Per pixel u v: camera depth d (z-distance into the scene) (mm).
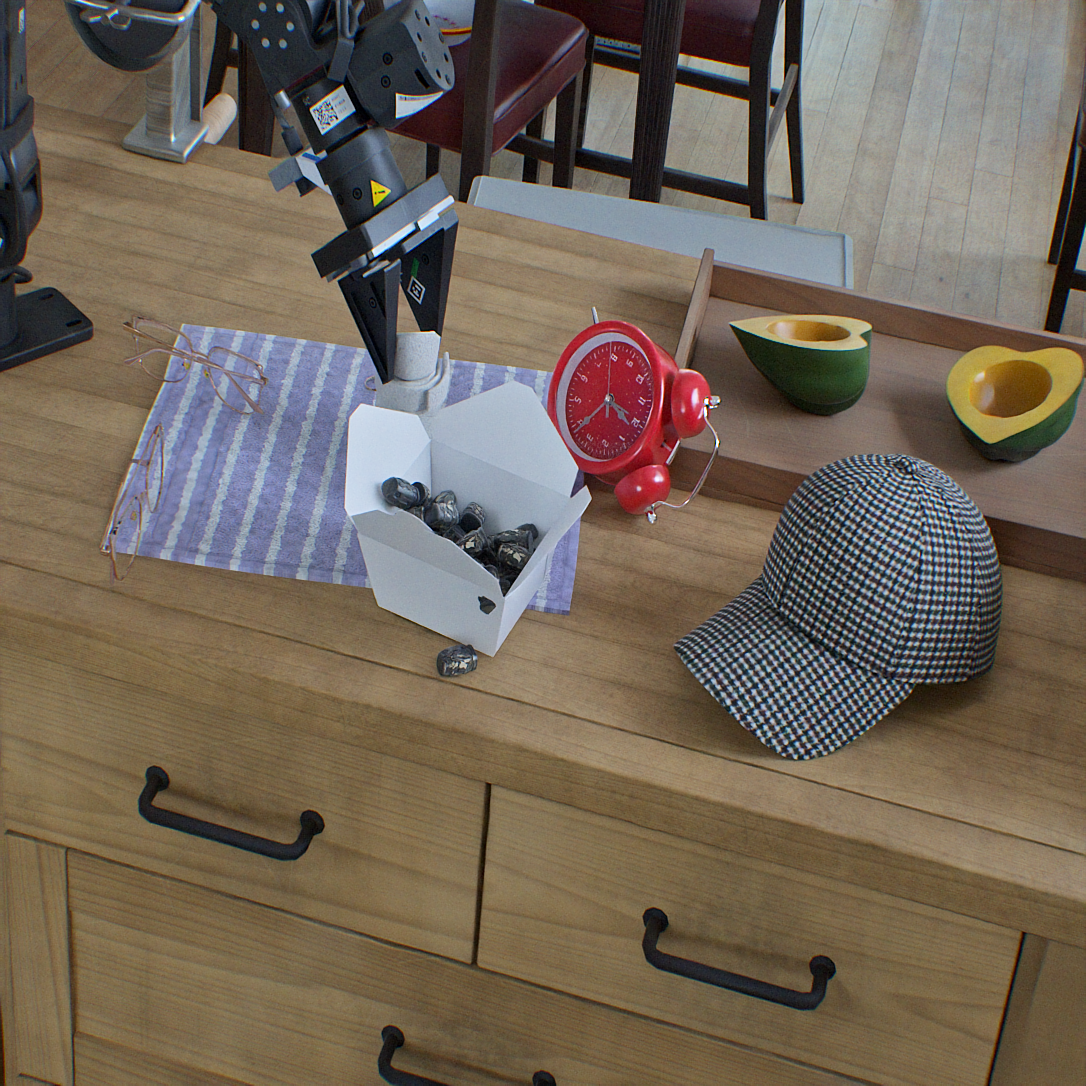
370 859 1676
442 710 1581
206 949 1765
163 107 2164
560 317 2020
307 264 2047
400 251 1698
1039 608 1750
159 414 1825
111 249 2032
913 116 4736
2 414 1810
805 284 2036
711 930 1623
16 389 1840
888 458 1613
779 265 3226
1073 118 4812
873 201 4411
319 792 1659
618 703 1607
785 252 3259
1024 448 1850
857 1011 1622
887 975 1600
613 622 1680
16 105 1759
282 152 4316
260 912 1732
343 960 1732
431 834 1649
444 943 1696
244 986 1783
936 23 5139
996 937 1559
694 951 1636
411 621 1656
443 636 1646
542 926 1663
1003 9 5245
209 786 1684
